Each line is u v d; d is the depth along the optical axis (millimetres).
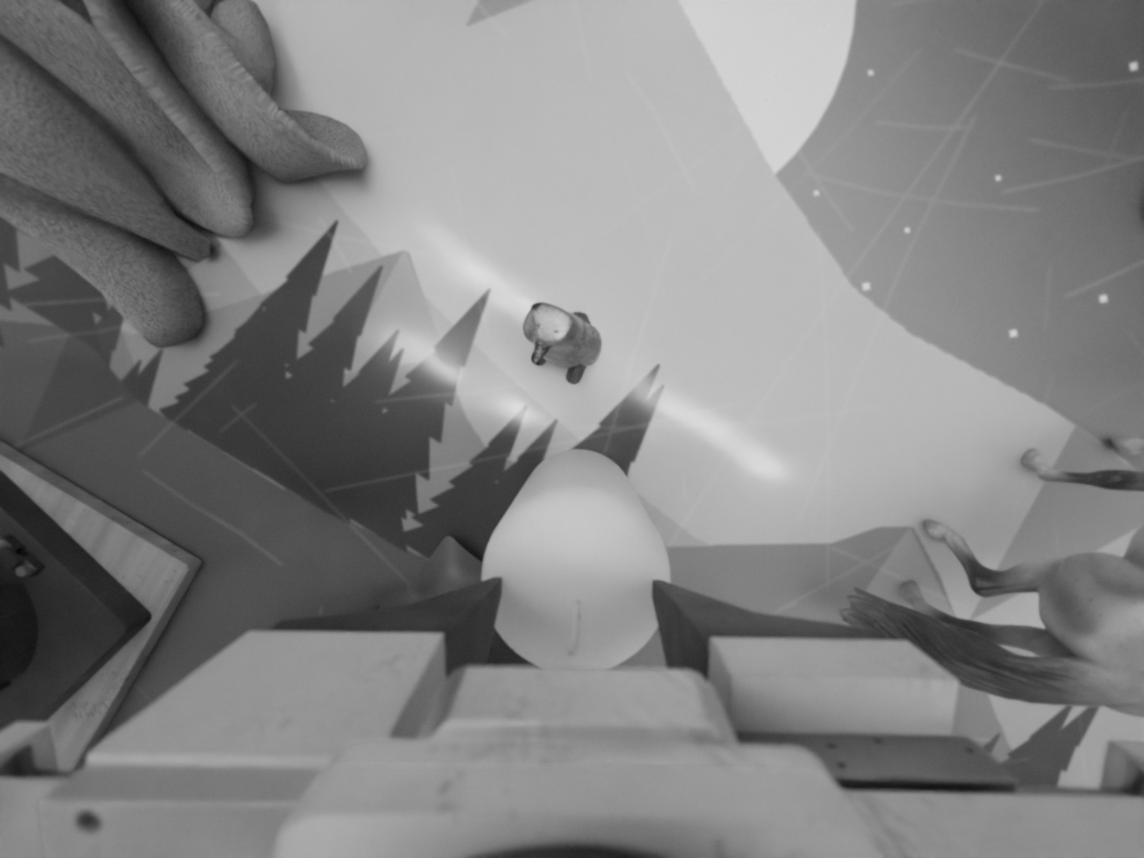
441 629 88
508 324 260
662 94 247
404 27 246
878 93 246
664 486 268
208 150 201
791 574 273
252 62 214
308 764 55
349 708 63
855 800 62
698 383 262
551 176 252
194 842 51
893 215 252
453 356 263
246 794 52
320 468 270
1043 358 258
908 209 251
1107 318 256
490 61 247
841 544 270
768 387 262
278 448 269
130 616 258
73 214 215
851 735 72
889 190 251
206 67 186
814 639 82
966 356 259
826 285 256
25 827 57
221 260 259
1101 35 242
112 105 208
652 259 256
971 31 242
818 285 256
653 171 251
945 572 271
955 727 281
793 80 246
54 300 263
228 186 215
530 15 244
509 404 265
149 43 192
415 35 246
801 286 256
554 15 244
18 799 61
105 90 204
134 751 56
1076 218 251
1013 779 64
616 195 253
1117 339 257
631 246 255
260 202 256
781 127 248
